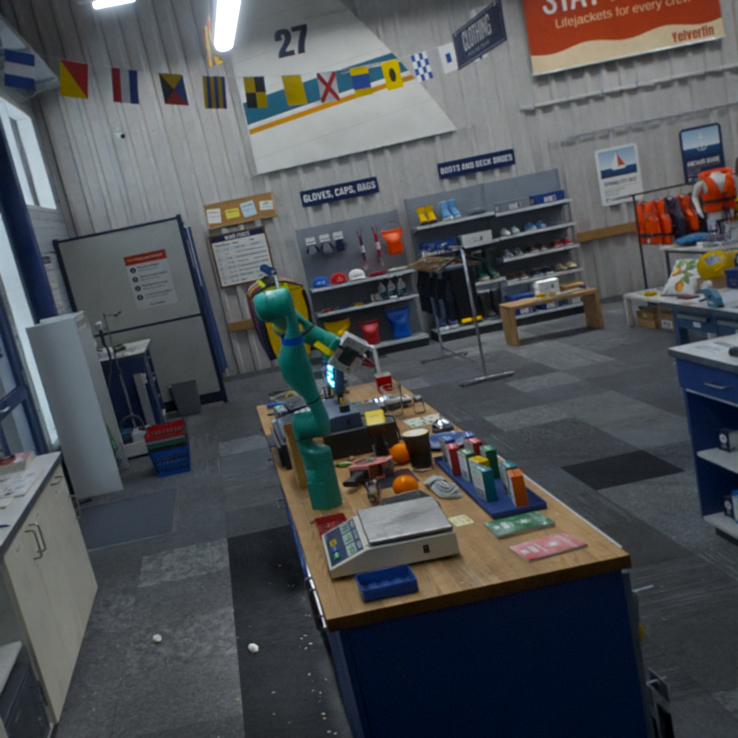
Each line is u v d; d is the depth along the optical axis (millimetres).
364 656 2080
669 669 3100
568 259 10689
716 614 3389
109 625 4424
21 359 6431
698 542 4016
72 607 4072
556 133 10448
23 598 3361
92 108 10060
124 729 3435
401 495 2681
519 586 2056
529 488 2613
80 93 7420
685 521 4262
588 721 2155
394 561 2228
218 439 7904
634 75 10372
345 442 3302
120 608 4607
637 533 4239
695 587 3623
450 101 10267
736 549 3876
